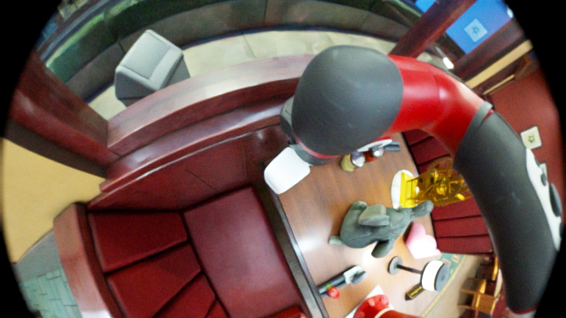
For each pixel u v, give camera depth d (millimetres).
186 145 248
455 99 101
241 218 814
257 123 282
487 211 79
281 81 250
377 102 97
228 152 370
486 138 74
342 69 93
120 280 241
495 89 1141
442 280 341
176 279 478
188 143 249
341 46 98
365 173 645
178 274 506
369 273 575
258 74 240
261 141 391
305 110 133
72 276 133
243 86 231
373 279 574
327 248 564
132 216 392
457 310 1536
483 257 1940
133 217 395
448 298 1513
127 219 363
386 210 447
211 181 537
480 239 607
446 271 353
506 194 55
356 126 111
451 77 99
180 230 676
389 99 98
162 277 410
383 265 592
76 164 130
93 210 240
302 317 685
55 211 139
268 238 819
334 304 530
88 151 147
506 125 54
